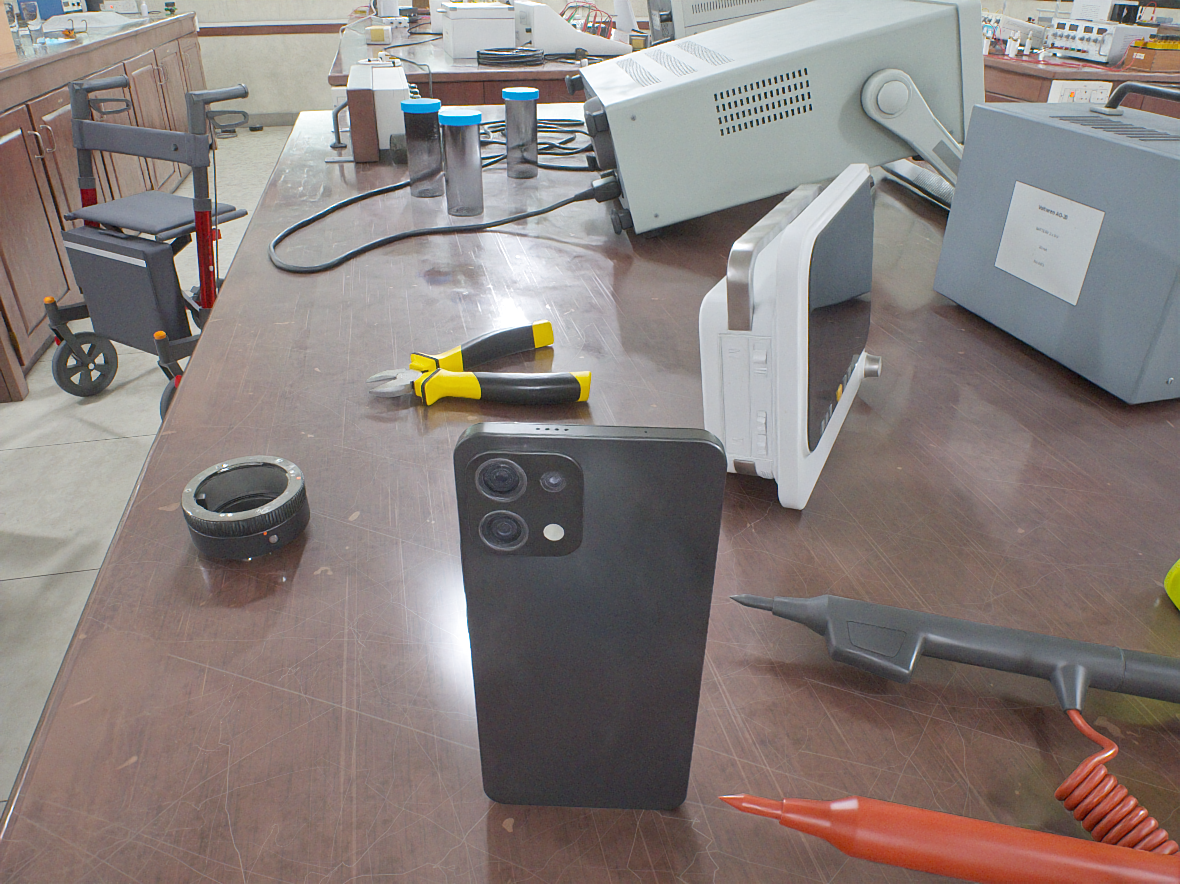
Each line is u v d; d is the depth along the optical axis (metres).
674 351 0.654
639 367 0.627
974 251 0.700
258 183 4.761
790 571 0.422
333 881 0.275
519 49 2.504
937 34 0.805
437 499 0.473
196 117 1.966
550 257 0.851
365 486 0.483
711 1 1.164
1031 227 0.634
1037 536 0.449
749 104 0.825
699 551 0.238
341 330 0.681
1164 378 0.563
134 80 3.790
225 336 0.668
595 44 2.607
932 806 0.303
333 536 0.441
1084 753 0.323
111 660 0.359
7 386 2.383
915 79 0.826
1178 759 0.320
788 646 0.375
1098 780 0.280
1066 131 0.588
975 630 0.344
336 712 0.338
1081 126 0.589
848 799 0.257
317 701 0.343
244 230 3.940
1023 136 0.629
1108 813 0.274
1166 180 0.516
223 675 0.354
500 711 0.276
